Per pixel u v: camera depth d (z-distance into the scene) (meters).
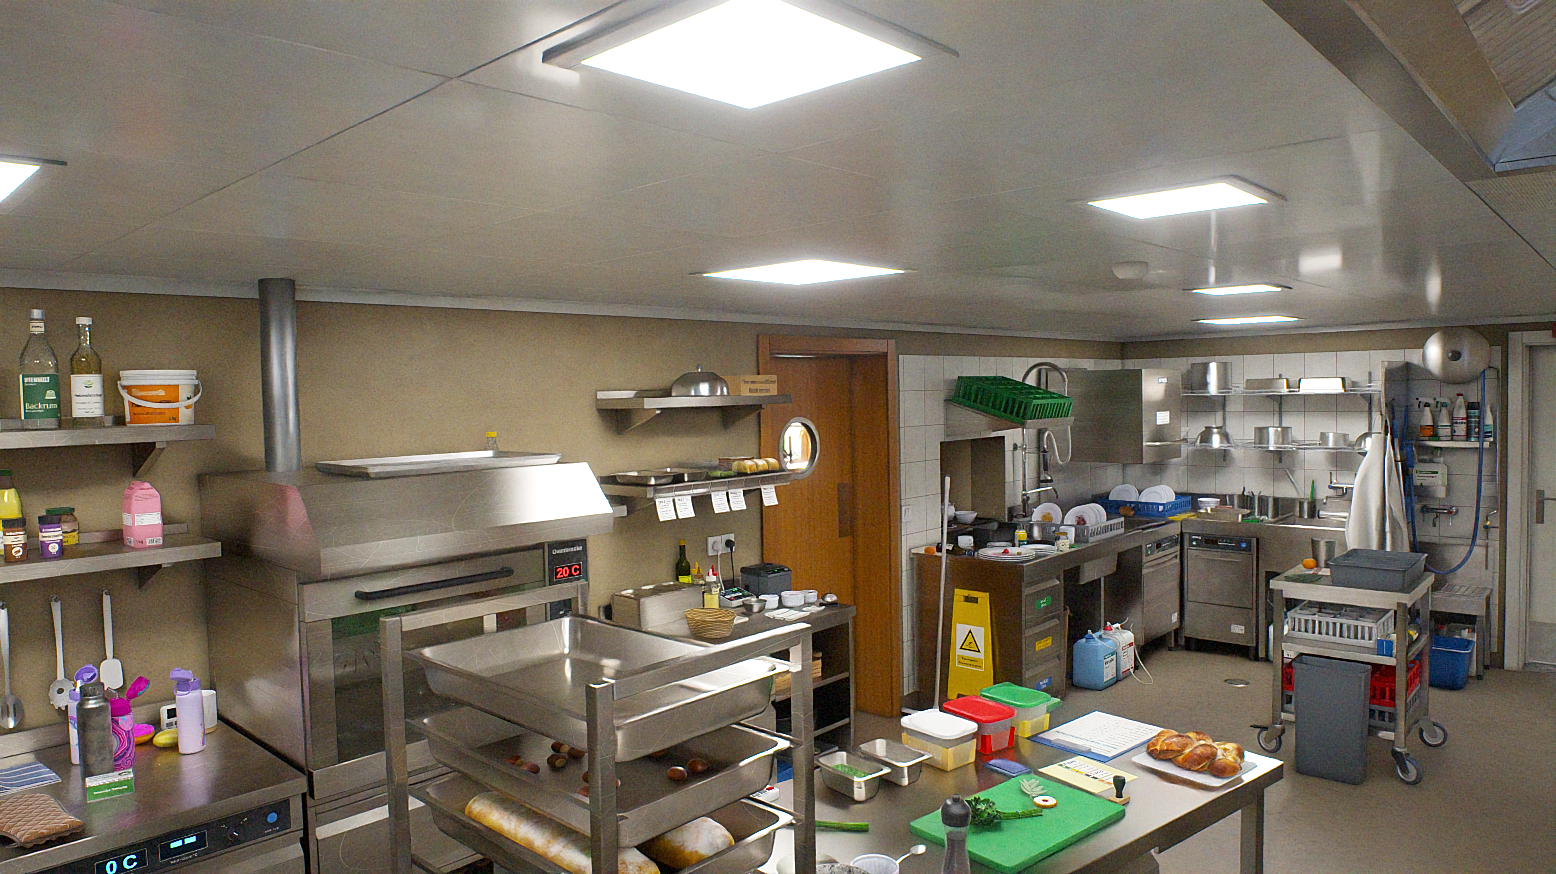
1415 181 1.800
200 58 1.022
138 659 2.764
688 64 1.076
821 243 2.456
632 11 0.934
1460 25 1.109
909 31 1.000
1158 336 7.357
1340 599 4.489
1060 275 3.280
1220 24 0.994
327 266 2.651
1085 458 6.358
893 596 5.392
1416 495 6.089
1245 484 6.976
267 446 2.892
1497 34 1.189
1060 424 5.693
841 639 4.205
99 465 2.690
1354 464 6.491
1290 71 1.148
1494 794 4.167
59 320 2.617
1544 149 1.655
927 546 5.494
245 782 2.346
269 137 1.341
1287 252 2.787
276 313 2.872
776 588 4.292
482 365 3.562
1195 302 4.491
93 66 1.033
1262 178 1.759
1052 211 2.065
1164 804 2.119
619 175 1.640
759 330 4.618
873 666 5.471
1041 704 2.760
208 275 2.765
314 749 2.401
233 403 2.946
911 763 2.226
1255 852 2.325
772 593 4.278
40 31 0.929
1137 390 6.103
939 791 2.224
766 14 0.937
